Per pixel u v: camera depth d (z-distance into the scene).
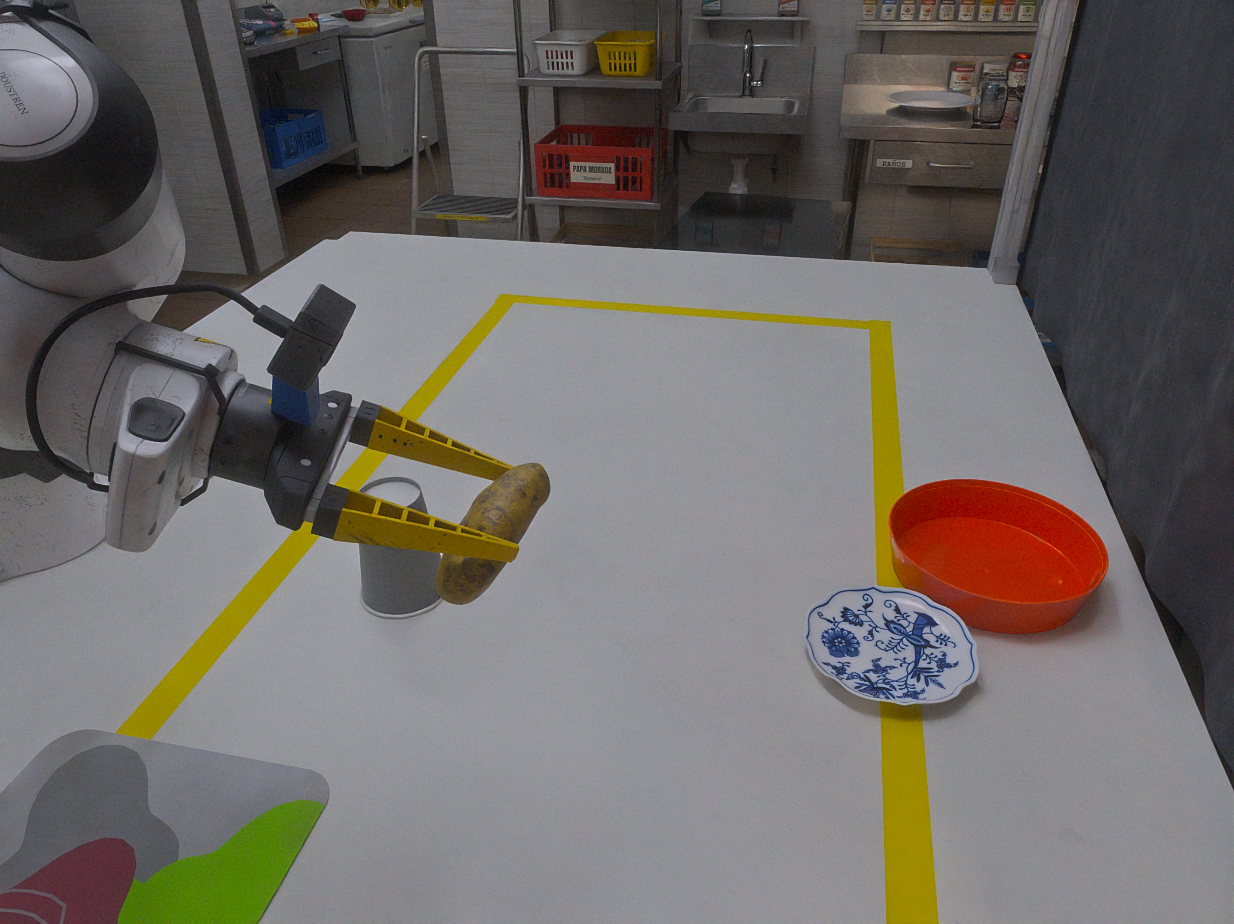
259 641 0.822
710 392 1.226
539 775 0.691
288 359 0.462
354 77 5.394
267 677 0.783
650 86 2.931
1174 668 0.776
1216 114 0.857
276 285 1.600
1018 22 2.866
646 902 0.601
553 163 3.357
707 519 0.974
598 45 2.946
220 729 0.734
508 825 0.653
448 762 0.702
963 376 1.255
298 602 0.867
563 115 3.477
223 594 0.879
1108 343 1.073
